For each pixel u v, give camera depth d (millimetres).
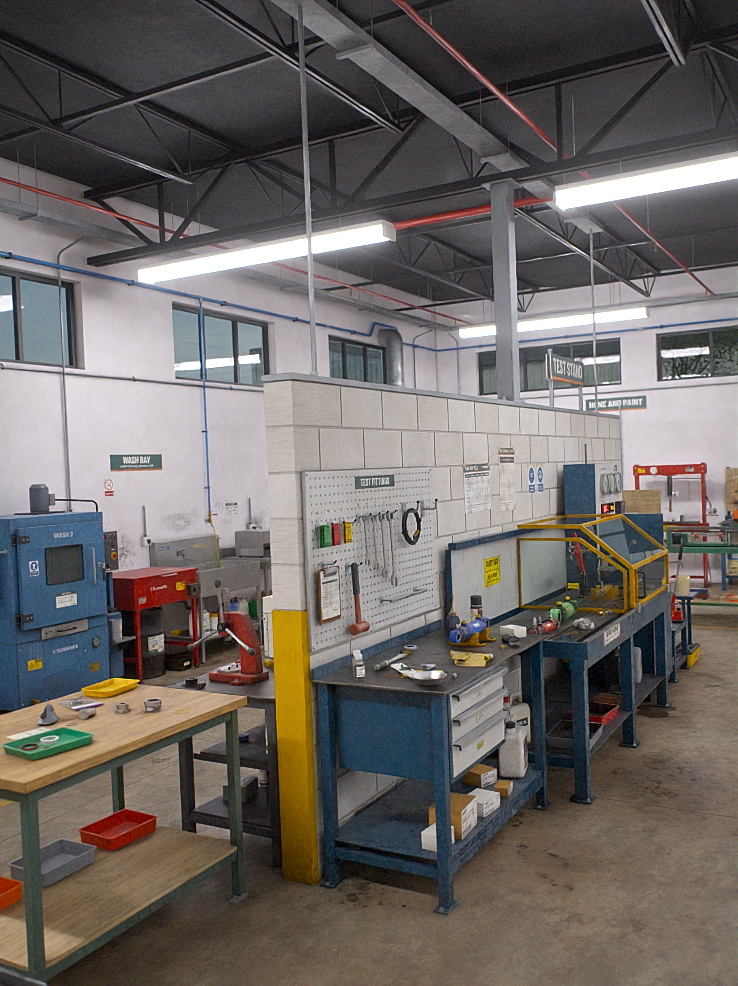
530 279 13189
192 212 7612
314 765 3957
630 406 13218
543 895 3755
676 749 5565
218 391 9846
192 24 5286
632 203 9366
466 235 10393
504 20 5396
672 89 6544
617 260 12062
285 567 3917
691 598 7753
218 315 10027
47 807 4985
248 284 10353
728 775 5079
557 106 6055
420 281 12835
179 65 5819
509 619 5574
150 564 8788
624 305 12707
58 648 6920
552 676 6823
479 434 5665
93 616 7233
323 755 3918
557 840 4295
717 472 12675
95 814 4854
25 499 7596
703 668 7660
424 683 3685
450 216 7645
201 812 4278
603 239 10948
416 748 3755
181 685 4323
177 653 9173
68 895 3406
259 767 4148
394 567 4488
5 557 6596
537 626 5028
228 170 7436
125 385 8631
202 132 6938
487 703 3948
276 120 6833
